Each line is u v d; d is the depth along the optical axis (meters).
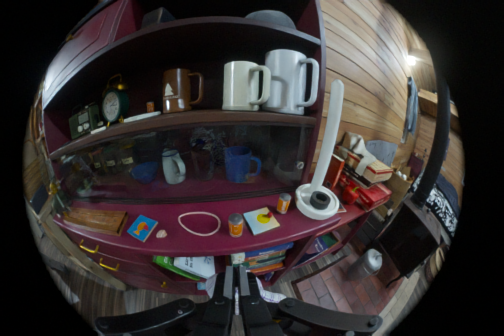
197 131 0.513
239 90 0.247
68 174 0.224
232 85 0.245
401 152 1.107
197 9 0.202
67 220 0.126
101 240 0.161
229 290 0.057
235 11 0.240
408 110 0.859
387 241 0.502
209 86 0.437
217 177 0.441
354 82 0.522
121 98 0.250
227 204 0.329
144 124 0.209
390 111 0.677
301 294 0.552
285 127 0.434
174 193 0.354
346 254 0.752
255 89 0.258
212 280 0.173
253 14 0.172
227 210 0.311
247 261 0.385
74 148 0.161
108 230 0.178
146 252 0.190
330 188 0.570
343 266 0.662
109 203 0.269
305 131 0.329
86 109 0.210
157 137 0.483
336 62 0.449
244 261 0.368
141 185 0.373
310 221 0.276
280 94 0.258
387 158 0.923
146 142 0.479
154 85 0.379
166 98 0.290
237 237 0.244
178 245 0.213
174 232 0.239
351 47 0.391
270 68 0.245
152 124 0.214
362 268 0.475
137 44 0.139
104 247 0.200
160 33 0.134
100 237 0.166
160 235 0.213
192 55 0.304
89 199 0.251
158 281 0.341
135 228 0.219
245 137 0.568
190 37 0.187
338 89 0.197
